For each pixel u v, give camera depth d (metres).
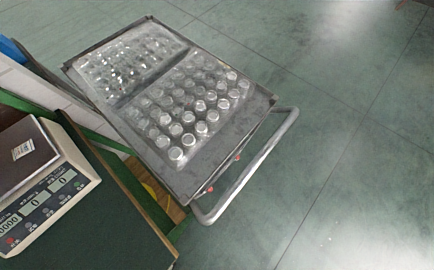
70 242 0.421
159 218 0.661
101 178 0.489
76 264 0.401
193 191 0.404
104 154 0.753
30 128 0.444
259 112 0.497
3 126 0.487
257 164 0.390
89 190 0.455
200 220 0.355
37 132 0.438
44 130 0.468
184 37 0.633
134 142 0.462
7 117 0.480
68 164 0.428
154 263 0.400
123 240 0.421
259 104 0.510
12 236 0.381
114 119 0.495
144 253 0.409
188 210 1.030
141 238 0.422
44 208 0.404
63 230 0.433
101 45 0.635
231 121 0.486
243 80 0.473
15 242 0.382
